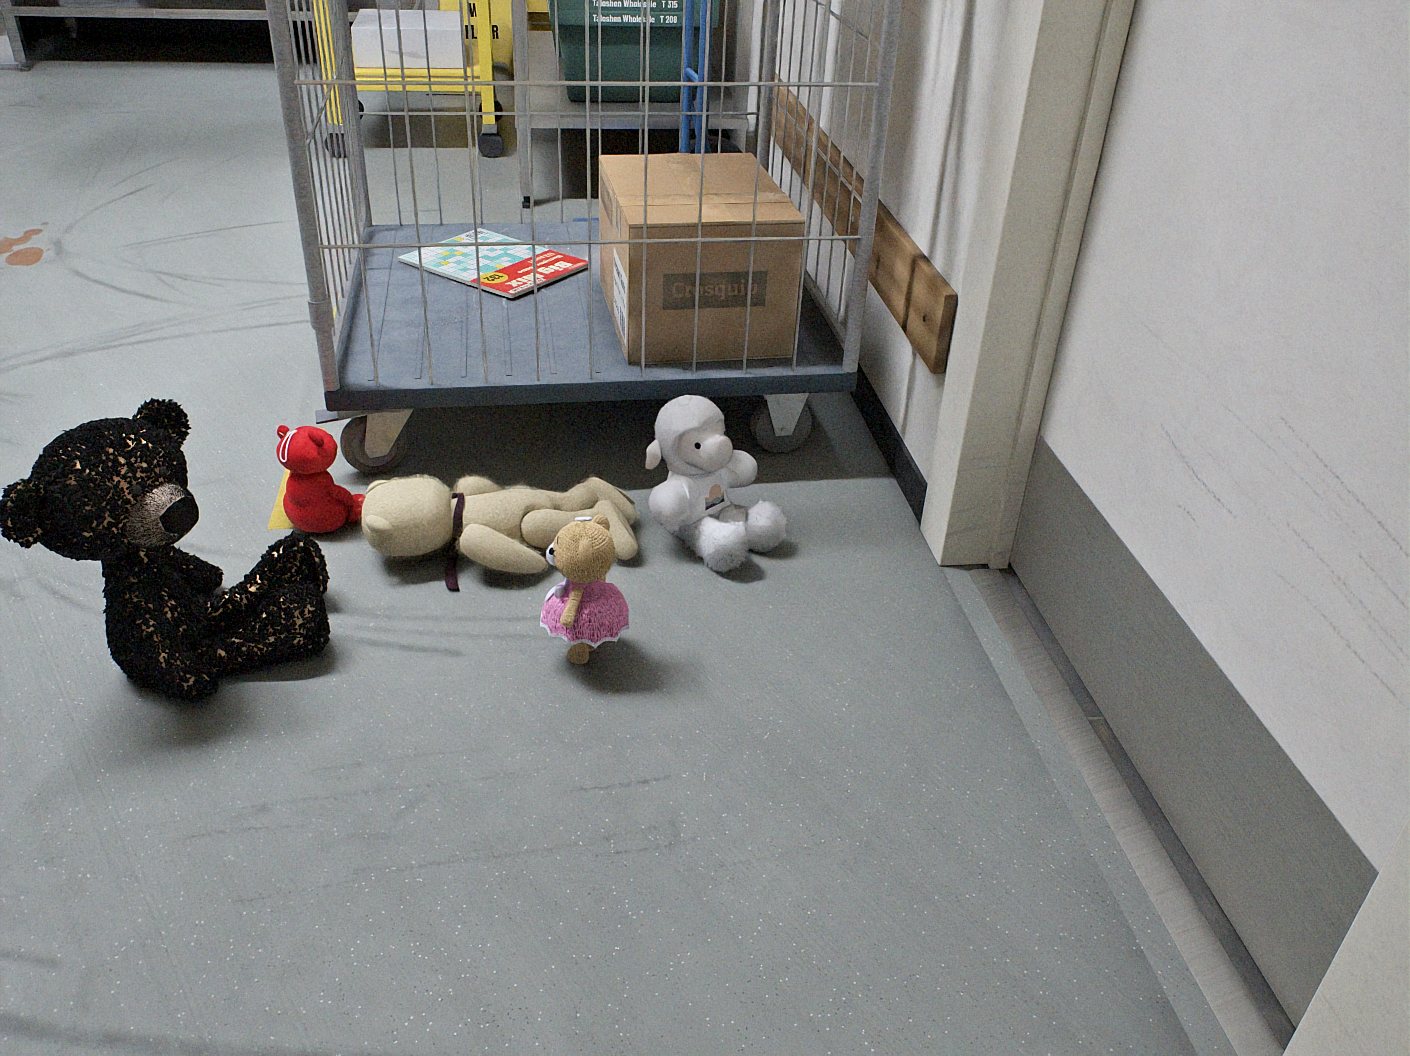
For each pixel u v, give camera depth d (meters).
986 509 1.631
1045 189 1.385
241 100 3.644
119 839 1.205
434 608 1.548
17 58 3.807
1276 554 1.067
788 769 1.327
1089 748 1.371
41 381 2.036
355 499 1.690
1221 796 1.168
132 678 1.400
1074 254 1.423
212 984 1.070
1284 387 1.045
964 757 1.355
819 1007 1.076
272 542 1.659
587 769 1.315
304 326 2.270
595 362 1.784
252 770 1.293
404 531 1.563
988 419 1.550
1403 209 0.895
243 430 1.922
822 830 1.254
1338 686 0.990
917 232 1.745
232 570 1.600
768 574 1.643
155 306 2.320
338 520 1.665
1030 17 1.301
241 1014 1.046
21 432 1.887
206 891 1.156
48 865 1.174
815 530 1.741
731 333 1.787
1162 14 1.219
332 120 1.846
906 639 1.533
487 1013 1.057
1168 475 1.244
